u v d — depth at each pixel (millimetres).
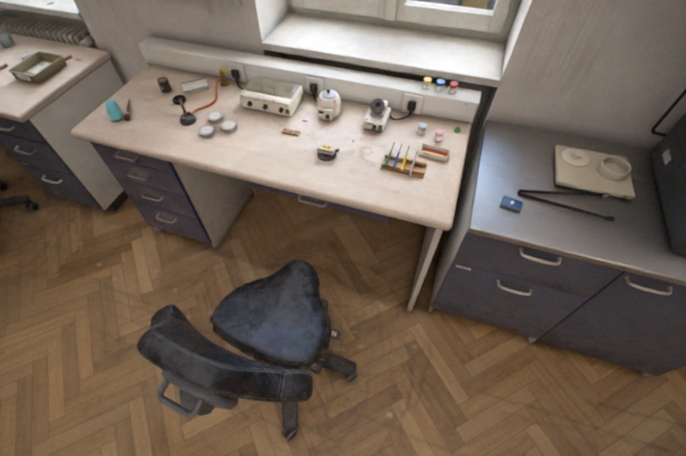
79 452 1577
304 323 1309
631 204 1296
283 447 1571
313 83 1630
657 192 1326
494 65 1524
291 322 1305
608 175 1315
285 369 989
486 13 1571
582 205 1298
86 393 1720
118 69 2157
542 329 1647
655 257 1164
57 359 1819
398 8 1659
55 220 2357
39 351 1845
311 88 1634
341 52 1614
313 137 1521
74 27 2224
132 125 1596
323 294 2000
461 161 1418
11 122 1785
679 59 1226
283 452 1560
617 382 1698
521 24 1318
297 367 1201
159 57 1833
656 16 1160
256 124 1581
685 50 1202
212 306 1972
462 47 1617
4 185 2507
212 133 1528
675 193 1210
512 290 1438
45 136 1828
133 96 1728
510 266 1378
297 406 1567
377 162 1423
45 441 1604
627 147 1472
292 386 961
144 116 1633
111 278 2090
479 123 1837
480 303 1651
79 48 2058
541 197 1324
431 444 1566
